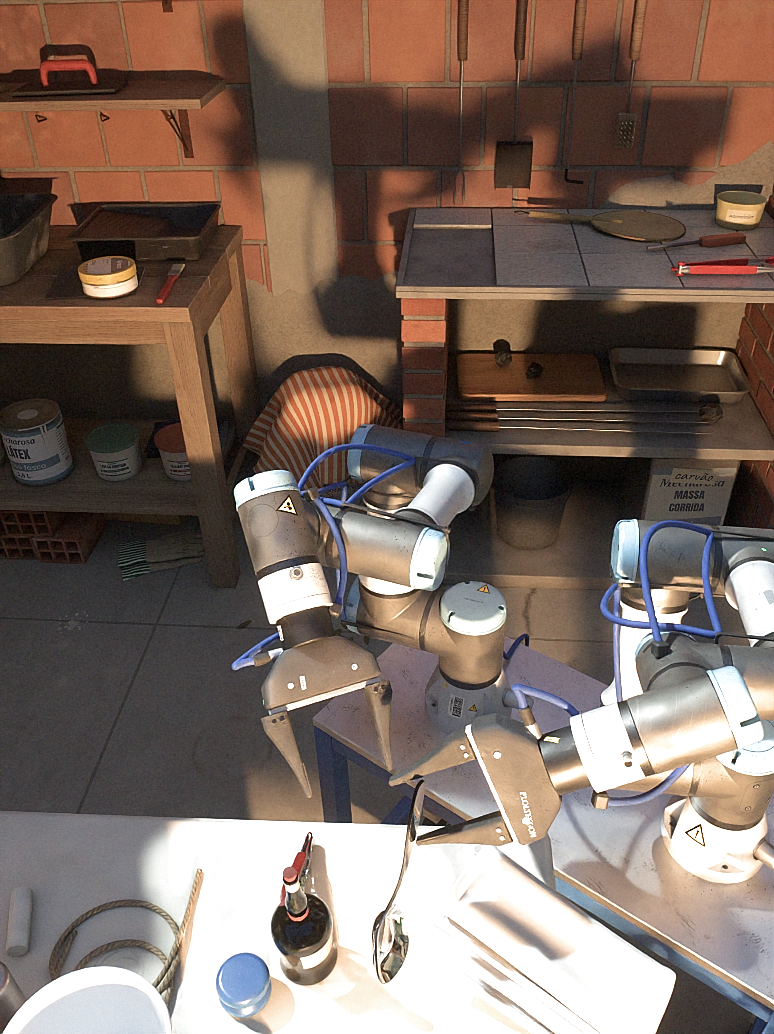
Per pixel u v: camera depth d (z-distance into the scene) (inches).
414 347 79.28
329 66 84.64
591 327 98.29
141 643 90.55
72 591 97.41
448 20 81.68
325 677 31.69
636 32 78.73
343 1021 34.04
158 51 84.83
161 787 76.07
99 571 100.18
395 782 29.17
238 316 97.19
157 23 83.36
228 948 36.49
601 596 94.94
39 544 100.75
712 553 36.14
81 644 90.60
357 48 83.51
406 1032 33.67
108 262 79.48
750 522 91.96
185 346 79.80
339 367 97.72
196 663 88.07
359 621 47.58
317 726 50.27
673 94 83.62
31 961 36.16
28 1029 29.76
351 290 97.84
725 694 26.15
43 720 82.42
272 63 84.62
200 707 83.36
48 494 96.16
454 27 81.84
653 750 26.47
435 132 87.40
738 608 34.58
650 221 85.82
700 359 97.74
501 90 84.74
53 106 79.14
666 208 89.88
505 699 48.54
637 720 26.79
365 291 97.80
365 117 87.08
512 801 28.14
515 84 84.51
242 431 106.16
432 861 39.57
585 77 83.40
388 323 99.88
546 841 40.33
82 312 77.50
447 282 75.96
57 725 81.91
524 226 86.18
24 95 80.74
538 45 82.09
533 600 94.63
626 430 85.99
